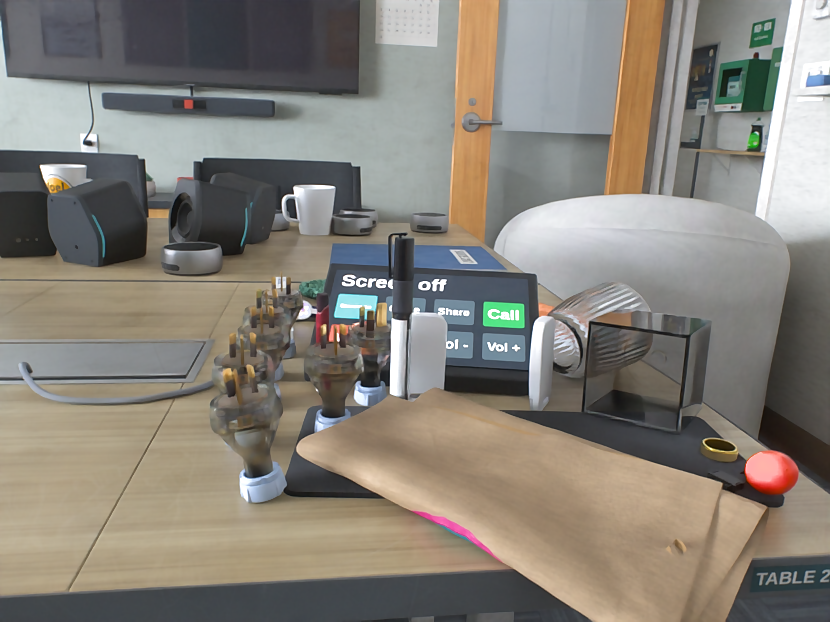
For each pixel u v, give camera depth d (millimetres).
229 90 3003
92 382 581
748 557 370
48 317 770
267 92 3025
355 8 2910
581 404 576
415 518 397
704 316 1776
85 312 795
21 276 962
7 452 457
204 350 674
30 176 1117
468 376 587
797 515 416
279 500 411
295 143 3096
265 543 368
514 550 349
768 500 425
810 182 2103
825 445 2033
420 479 395
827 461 2025
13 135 2939
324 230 1434
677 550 364
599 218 1783
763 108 5341
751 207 5725
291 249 1256
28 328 727
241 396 391
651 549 365
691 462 471
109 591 326
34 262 1058
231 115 3030
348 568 349
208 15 2844
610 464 430
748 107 5526
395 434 476
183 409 536
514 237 1999
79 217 1010
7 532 370
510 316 631
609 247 1768
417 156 3182
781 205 2235
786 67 2197
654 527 381
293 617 343
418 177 3207
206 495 413
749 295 1801
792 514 417
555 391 603
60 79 2836
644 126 3093
